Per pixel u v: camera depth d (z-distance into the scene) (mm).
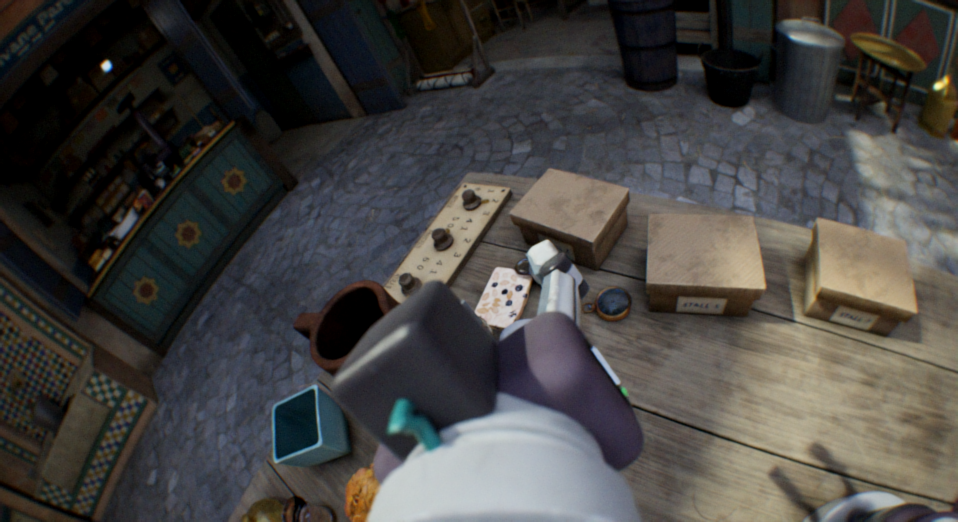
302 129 4251
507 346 77
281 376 1729
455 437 58
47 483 1224
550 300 108
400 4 3135
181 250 2375
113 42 2294
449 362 56
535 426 56
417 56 3499
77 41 1567
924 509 109
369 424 60
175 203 2246
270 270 2388
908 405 222
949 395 191
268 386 1722
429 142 2587
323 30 2682
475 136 2397
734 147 1538
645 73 1959
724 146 1567
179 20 1551
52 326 1499
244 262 2645
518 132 2244
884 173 1078
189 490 1487
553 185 532
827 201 1163
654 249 406
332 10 2441
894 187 1019
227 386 1850
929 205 878
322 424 412
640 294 457
